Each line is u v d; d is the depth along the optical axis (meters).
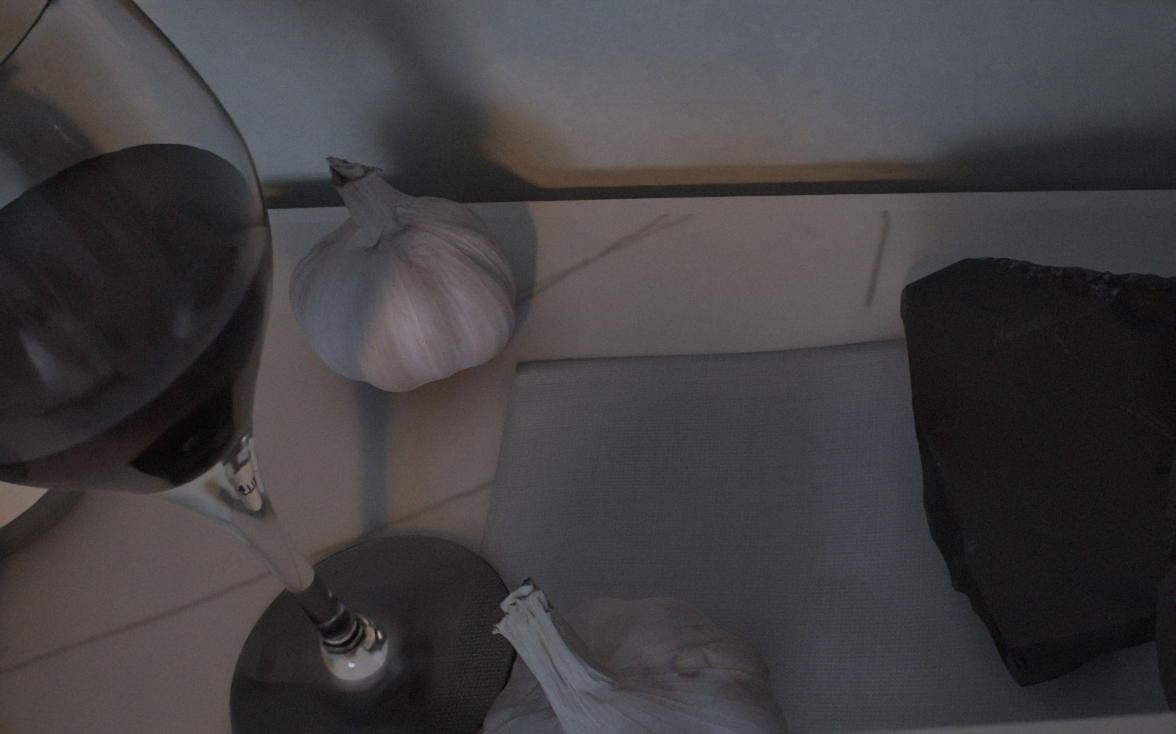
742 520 0.430
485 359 0.476
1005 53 0.457
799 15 0.467
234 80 0.547
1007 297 0.420
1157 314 0.391
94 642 0.470
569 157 0.535
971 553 0.384
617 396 0.467
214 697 0.446
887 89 0.479
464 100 0.527
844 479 0.428
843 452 0.433
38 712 0.461
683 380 0.463
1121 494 0.370
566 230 0.514
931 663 0.389
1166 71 0.447
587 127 0.523
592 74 0.505
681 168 0.526
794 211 0.490
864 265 0.470
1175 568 0.108
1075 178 0.485
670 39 0.486
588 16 0.487
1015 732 0.055
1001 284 0.423
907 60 0.469
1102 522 0.368
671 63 0.493
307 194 0.583
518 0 0.490
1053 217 0.460
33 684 0.468
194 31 0.534
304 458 0.489
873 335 0.454
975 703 0.380
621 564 0.433
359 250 0.466
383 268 0.461
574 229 0.513
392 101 0.536
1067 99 0.464
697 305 0.479
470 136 0.539
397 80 0.528
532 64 0.508
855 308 0.461
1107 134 0.469
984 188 0.498
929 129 0.486
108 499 0.503
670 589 0.424
